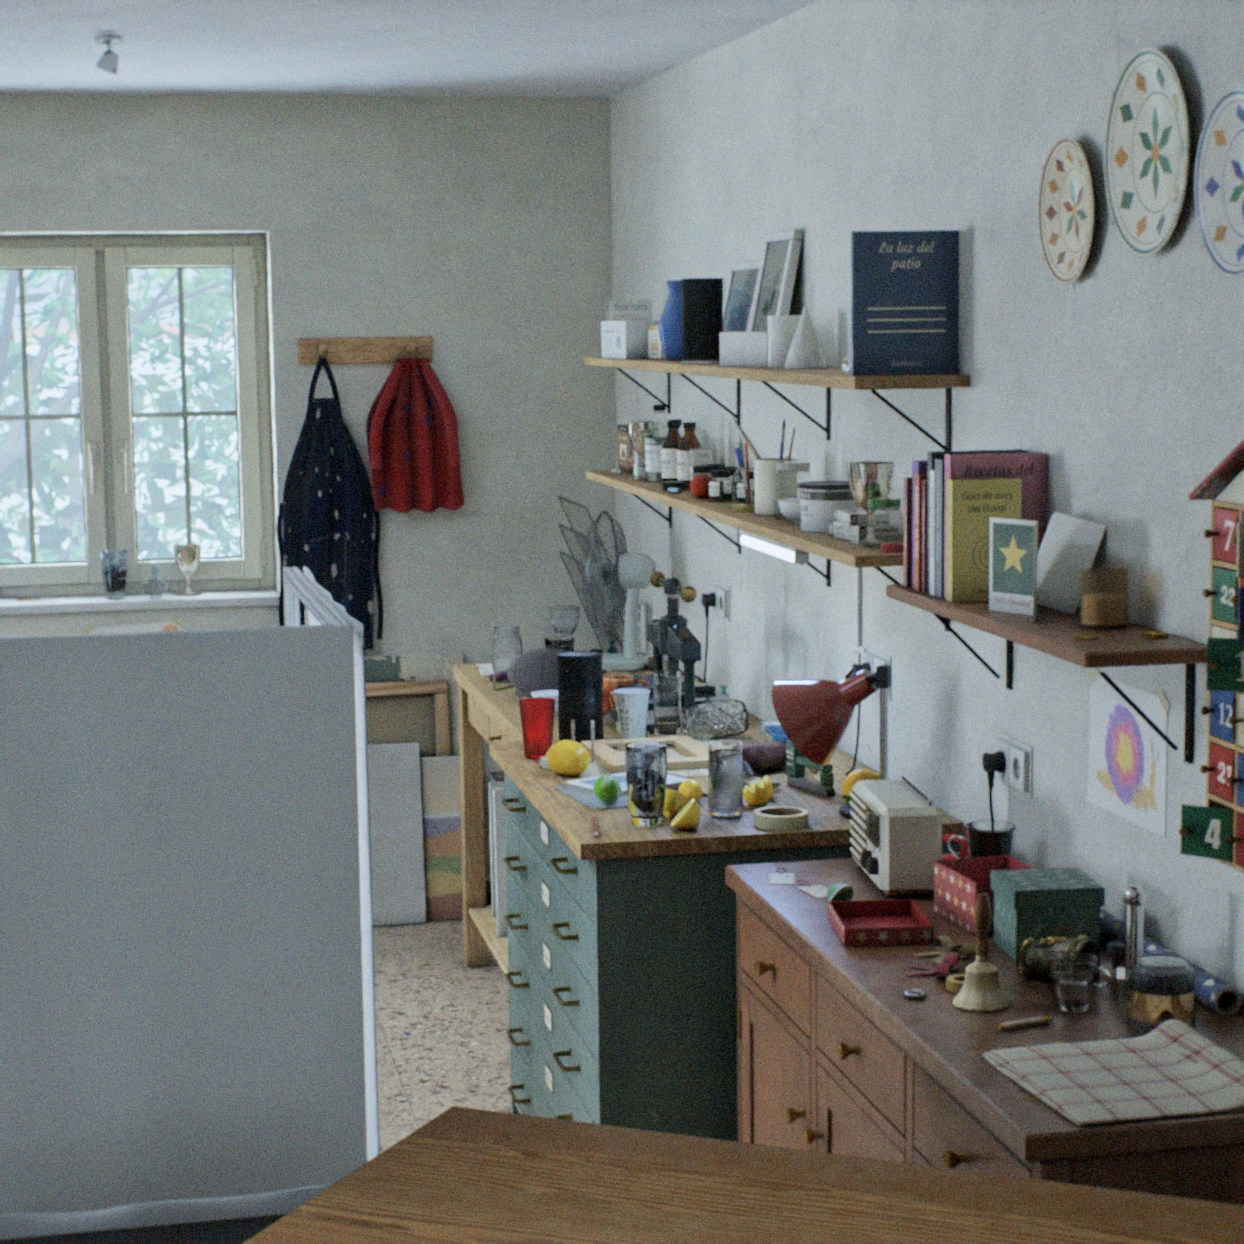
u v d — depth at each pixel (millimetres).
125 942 2850
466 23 5606
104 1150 2866
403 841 7504
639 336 6438
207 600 7459
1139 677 3740
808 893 4153
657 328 6334
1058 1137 2932
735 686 6250
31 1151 2853
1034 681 4176
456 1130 2591
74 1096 2847
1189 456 3535
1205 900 3538
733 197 6082
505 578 7654
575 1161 2490
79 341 7460
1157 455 3644
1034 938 3694
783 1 5284
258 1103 2904
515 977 5412
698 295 5790
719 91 6182
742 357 5329
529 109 7494
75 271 7438
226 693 2836
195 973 2869
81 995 2837
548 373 7604
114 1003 2853
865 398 5065
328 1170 2938
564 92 7362
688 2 5280
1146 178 3632
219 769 2845
